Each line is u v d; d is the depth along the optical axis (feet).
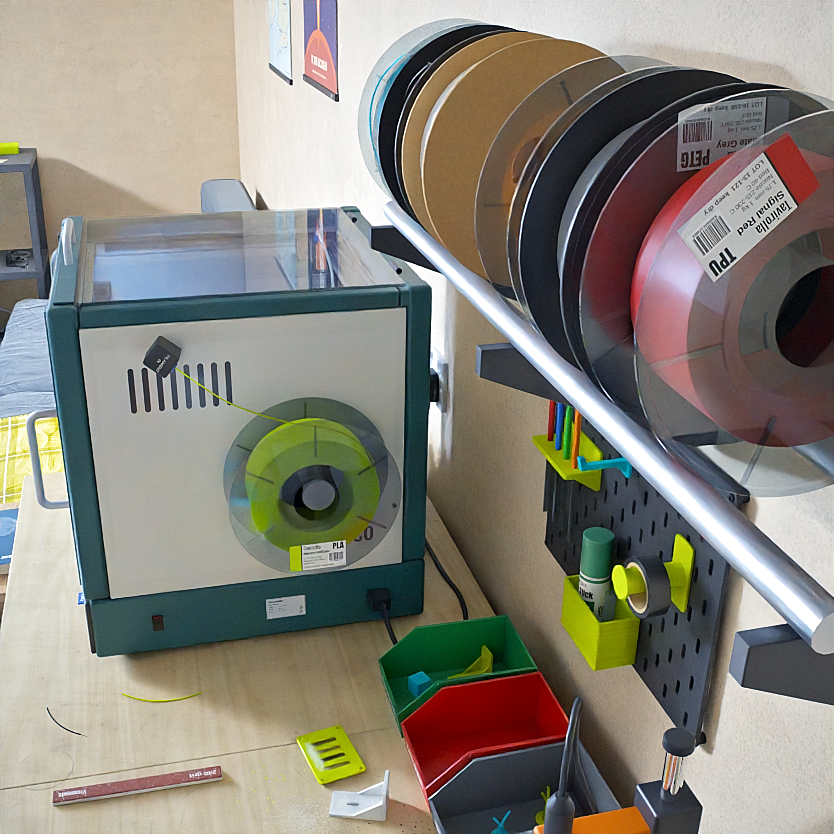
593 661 3.275
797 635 1.474
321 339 3.902
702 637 2.881
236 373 3.867
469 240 2.750
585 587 3.357
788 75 2.346
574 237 1.799
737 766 2.835
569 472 3.429
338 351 3.939
